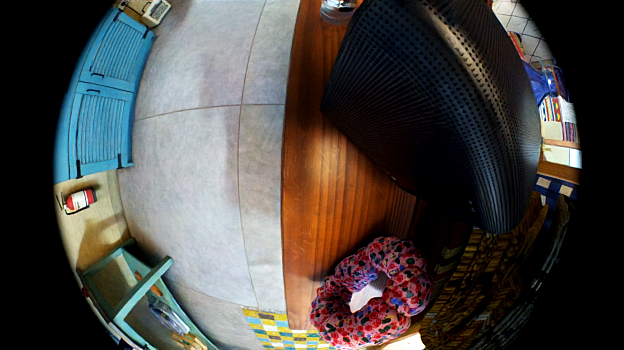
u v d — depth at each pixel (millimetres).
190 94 561
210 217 662
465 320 85
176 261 694
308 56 118
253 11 507
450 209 65
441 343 69
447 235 118
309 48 117
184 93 555
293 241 144
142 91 504
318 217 141
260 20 526
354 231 146
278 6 515
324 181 137
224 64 555
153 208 629
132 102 477
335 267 152
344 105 71
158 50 465
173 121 573
